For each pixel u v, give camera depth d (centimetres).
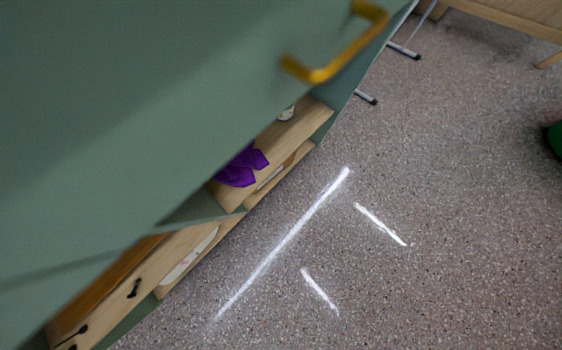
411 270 61.9
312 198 74.0
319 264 64.7
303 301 60.9
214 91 7.8
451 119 83.2
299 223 70.6
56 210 6.2
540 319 54.7
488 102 85.2
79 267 9.7
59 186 5.7
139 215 10.4
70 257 8.5
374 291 60.5
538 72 89.7
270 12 7.0
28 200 5.3
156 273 35.7
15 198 5.0
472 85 89.6
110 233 9.6
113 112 5.3
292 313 59.8
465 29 105.1
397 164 76.8
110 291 34.9
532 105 82.8
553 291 57.0
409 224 67.5
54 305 10.5
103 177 6.7
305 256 66.0
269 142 45.3
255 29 7.1
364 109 88.9
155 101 6.1
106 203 7.8
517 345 52.9
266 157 43.8
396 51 102.5
